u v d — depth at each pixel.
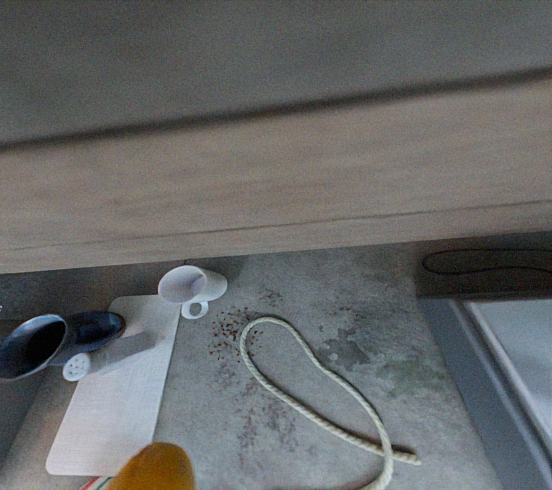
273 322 0.317
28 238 0.195
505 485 0.193
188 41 0.055
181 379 0.288
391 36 0.056
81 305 0.371
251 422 0.254
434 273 0.330
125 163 0.100
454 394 0.246
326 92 0.071
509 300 0.206
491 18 0.054
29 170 0.101
